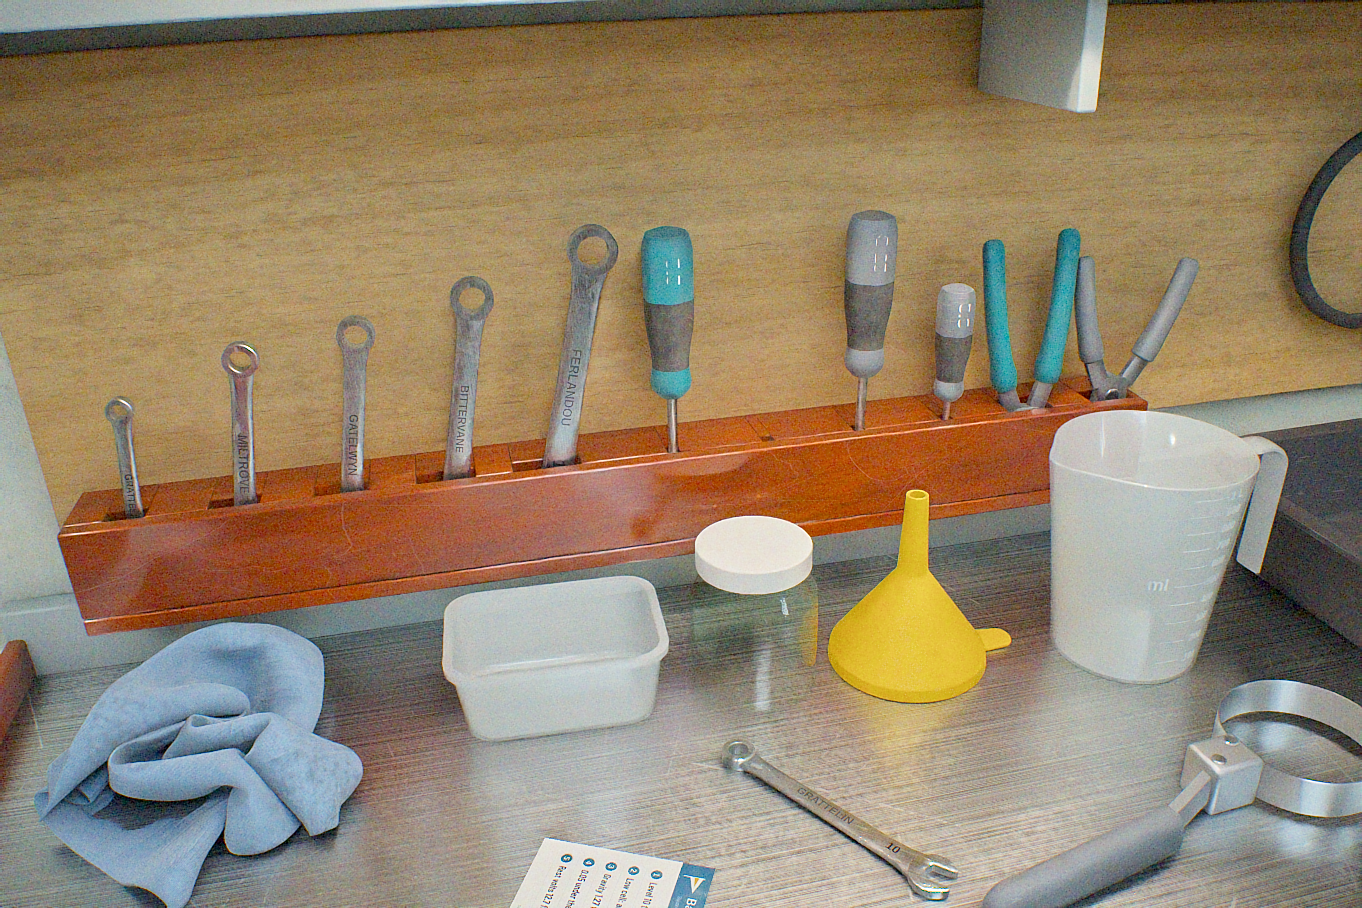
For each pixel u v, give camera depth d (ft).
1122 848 1.654
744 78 2.125
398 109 2.004
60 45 1.873
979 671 2.168
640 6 2.069
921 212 2.324
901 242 2.342
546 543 2.230
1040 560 2.599
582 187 2.140
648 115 2.112
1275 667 2.180
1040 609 2.406
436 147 2.047
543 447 2.293
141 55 1.870
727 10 2.108
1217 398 2.709
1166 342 2.605
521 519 2.195
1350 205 2.566
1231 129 2.410
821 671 2.223
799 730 2.056
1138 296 2.534
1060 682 2.163
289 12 1.500
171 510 2.073
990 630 2.319
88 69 1.859
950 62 2.204
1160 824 1.688
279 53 1.920
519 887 1.721
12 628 2.220
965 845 1.774
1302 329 2.683
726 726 2.073
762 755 1.994
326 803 1.832
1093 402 2.434
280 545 2.100
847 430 2.330
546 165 2.107
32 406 2.069
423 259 2.127
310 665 2.139
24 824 1.867
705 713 2.111
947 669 2.124
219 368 2.122
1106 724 2.040
